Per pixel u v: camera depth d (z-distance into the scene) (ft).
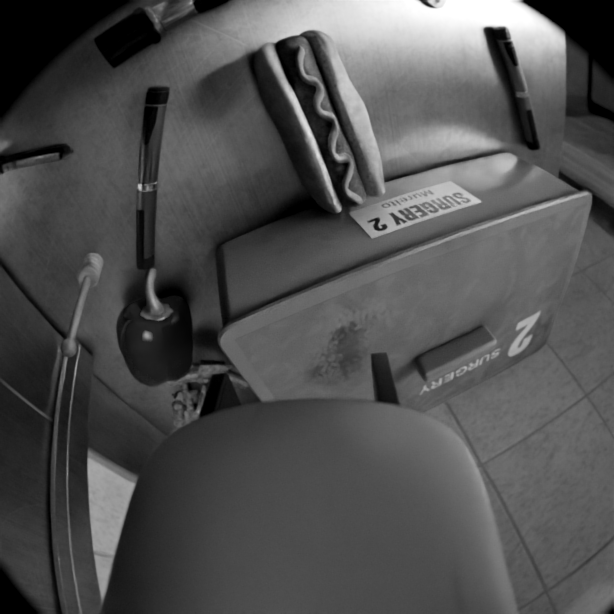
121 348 0.865
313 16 0.555
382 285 0.760
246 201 0.898
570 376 1.398
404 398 1.190
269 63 0.534
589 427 1.224
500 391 1.458
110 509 0.941
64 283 0.837
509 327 1.105
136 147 0.670
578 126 3.312
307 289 0.715
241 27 0.534
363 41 0.635
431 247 0.725
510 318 1.064
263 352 0.789
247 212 0.924
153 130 0.618
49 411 0.755
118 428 1.151
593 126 3.332
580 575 0.855
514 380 1.471
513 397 1.423
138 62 0.510
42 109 0.472
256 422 0.182
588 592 0.791
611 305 1.562
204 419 0.202
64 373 0.856
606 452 1.127
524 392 1.422
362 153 0.745
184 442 0.186
